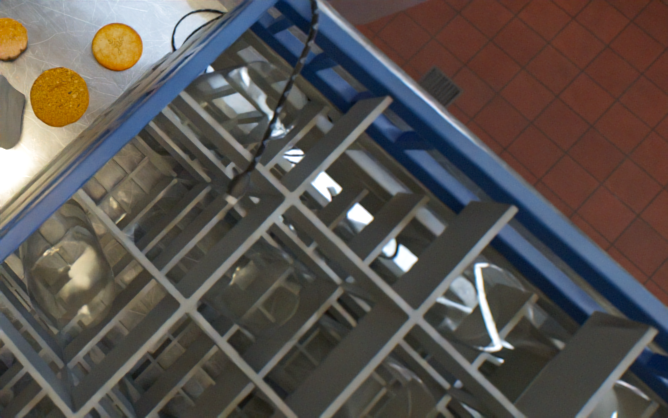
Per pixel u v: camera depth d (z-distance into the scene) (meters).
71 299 0.360
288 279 0.357
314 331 0.335
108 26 0.395
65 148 0.363
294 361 0.346
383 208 0.248
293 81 0.195
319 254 0.359
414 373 0.234
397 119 0.327
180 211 0.277
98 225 0.369
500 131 1.206
